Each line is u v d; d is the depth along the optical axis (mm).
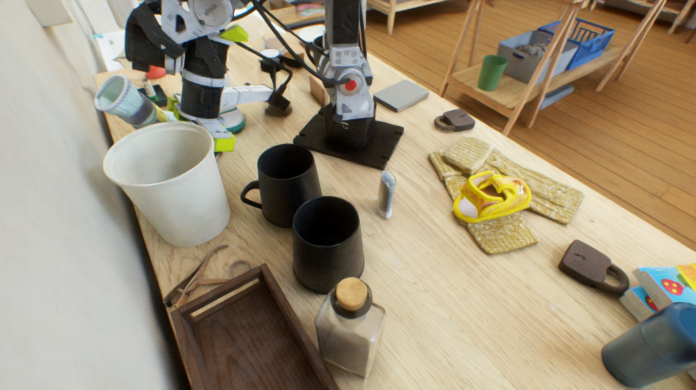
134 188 349
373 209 503
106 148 610
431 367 350
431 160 574
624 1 3531
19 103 301
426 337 372
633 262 446
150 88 669
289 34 967
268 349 354
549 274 431
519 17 3319
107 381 219
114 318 278
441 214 498
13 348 152
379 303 399
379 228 478
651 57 2716
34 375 156
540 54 1891
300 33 924
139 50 414
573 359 359
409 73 2437
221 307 382
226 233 466
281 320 376
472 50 2023
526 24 3186
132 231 495
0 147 228
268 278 375
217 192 429
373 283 417
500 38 2932
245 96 529
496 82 1832
